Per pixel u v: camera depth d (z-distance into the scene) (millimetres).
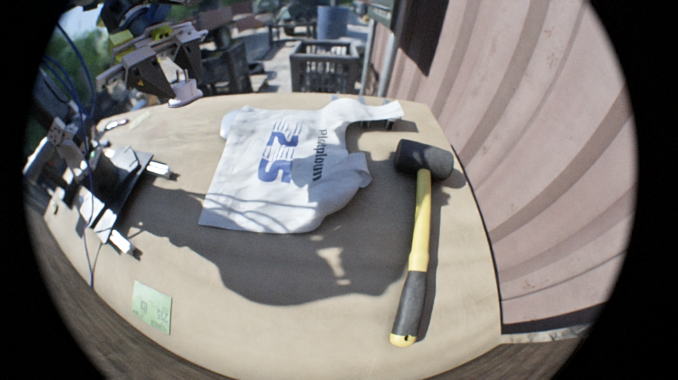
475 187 487
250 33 4803
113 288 129
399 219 270
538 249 216
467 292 190
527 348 62
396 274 218
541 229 221
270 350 148
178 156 329
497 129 393
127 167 256
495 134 403
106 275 137
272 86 2228
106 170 201
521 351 65
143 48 115
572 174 146
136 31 104
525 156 271
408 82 954
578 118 117
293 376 127
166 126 396
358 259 232
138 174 260
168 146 347
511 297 228
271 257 227
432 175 292
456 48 498
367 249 241
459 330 154
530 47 206
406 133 398
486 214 395
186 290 177
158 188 275
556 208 188
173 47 165
